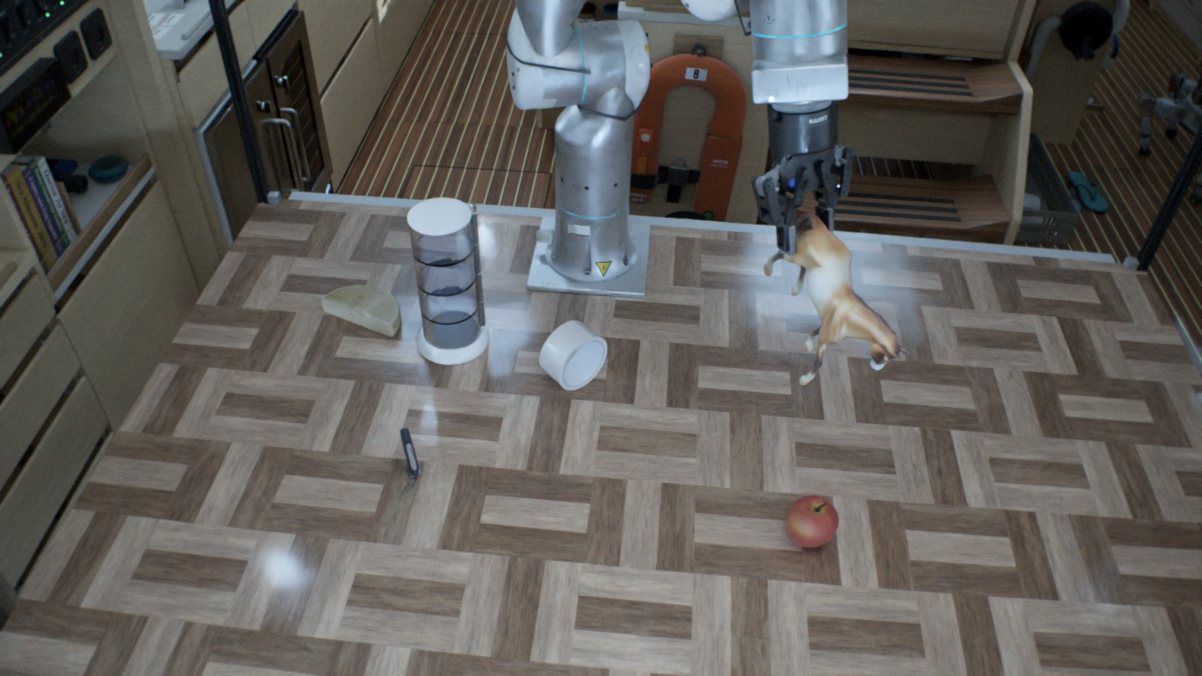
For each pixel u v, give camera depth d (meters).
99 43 1.847
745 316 1.553
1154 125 3.730
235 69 1.566
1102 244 3.098
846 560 1.204
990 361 1.488
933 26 2.689
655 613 1.141
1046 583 1.182
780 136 0.993
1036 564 1.203
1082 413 1.407
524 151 3.414
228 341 1.475
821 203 1.077
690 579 1.179
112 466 1.282
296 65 2.739
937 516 1.259
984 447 1.353
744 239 1.710
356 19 3.209
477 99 3.691
